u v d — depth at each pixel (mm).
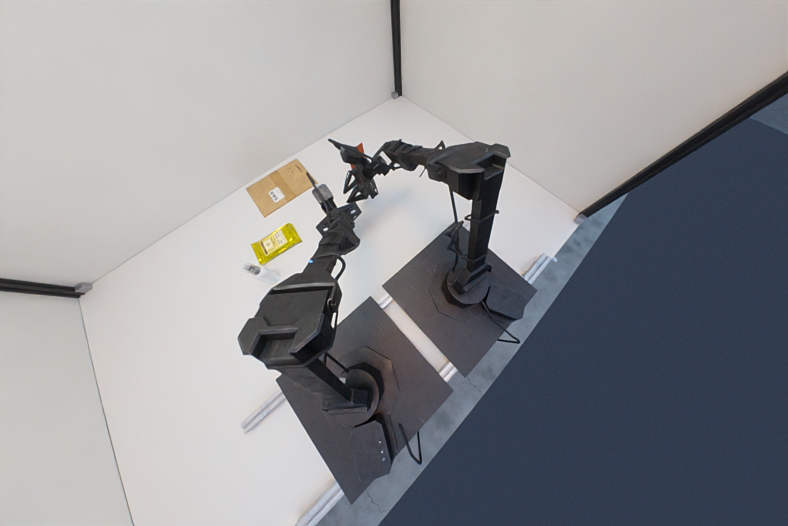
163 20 439
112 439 511
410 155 407
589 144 595
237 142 719
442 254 664
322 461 492
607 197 627
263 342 204
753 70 331
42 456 411
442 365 573
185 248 734
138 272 700
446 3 623
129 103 487
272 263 703
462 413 1257
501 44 592
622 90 471
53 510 379
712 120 399
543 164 744
